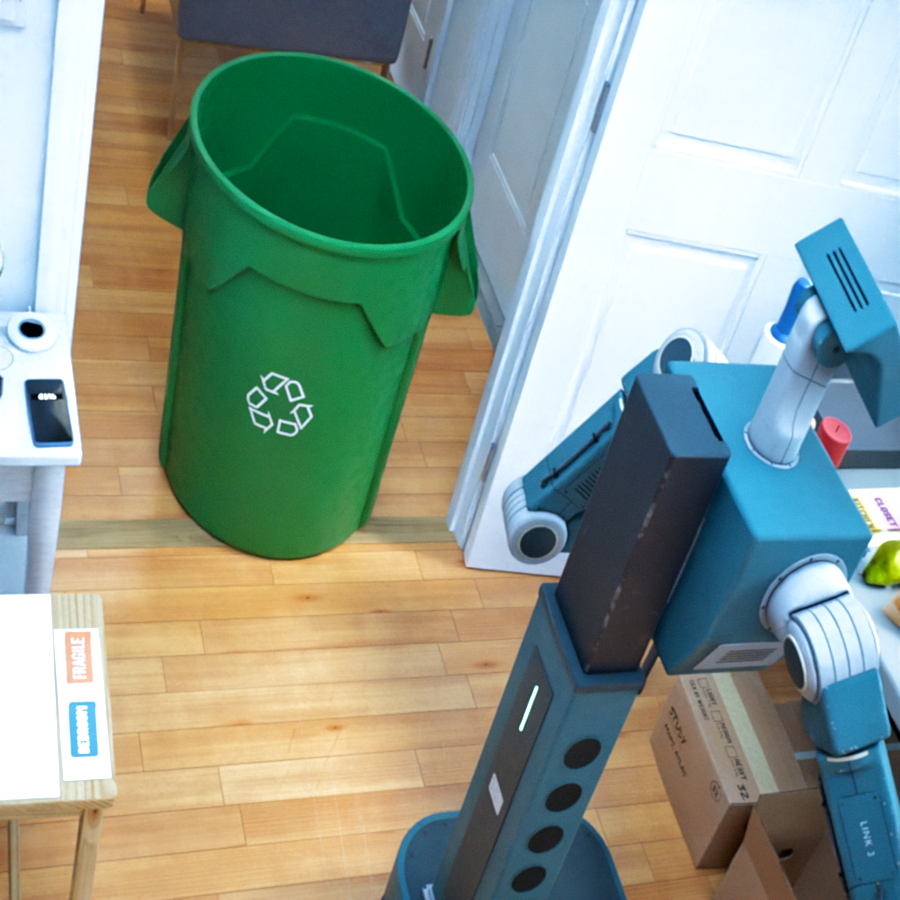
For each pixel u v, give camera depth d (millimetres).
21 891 2501
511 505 2192
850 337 1663
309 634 3086
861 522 1803
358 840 2775
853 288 1702
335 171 3251
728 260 2958
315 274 2721
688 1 2586
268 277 2746
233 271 2781
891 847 1749
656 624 1905
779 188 2862
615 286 2950
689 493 1761
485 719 3073
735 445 1834
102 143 4081
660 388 1791
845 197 2902
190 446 3107
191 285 2953
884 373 1684
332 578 3216
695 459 1726
